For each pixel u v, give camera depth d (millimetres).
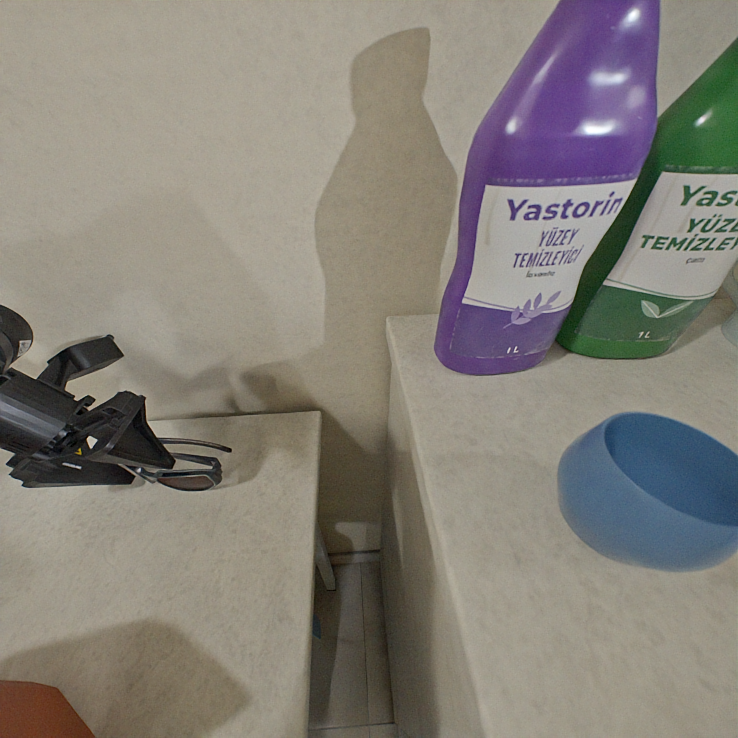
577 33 132
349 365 397
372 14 195
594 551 155
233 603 263
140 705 219
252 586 272
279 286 317
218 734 208
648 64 139
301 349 374
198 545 299
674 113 178
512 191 163
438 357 266
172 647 243
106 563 289
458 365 251
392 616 587
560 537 161
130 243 280
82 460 313
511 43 207
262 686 225
